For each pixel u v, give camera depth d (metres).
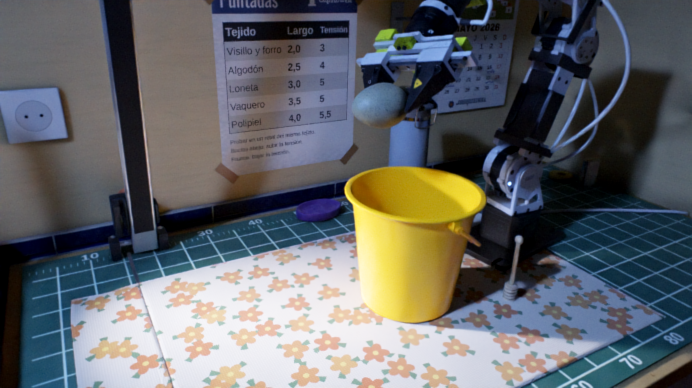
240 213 1.051
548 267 0.880
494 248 0.916
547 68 0.875
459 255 0.700
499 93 1.312
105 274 0.822
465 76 1.233
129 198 0.819
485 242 0.936
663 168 1.159
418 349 0.675
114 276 0.817
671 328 0.735
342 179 1.159
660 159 1.162
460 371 0.639
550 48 0.835
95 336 0.680
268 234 0.965
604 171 1.289
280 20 0.959
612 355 0.677
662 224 1.057
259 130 1.017
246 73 0.962
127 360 0.640
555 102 0.841
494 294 0.799
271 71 0.986
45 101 0.806
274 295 0.779
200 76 0.922
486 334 0.708
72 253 0.886
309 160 1.100
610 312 0.764
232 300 0.764
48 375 0.614
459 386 0.615
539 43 0.853
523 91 0.876
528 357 0.667
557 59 0.818
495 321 0.736
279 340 0.683
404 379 0.624
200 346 0.668
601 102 1.265
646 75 1.157
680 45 1.084
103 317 0.718
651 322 0.744
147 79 0.879
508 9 1.227
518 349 0.681
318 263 0.870
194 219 1.000
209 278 0.817
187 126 0.942
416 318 0.719
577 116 1.330
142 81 0.876
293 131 1.056
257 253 0.898
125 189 0.812
